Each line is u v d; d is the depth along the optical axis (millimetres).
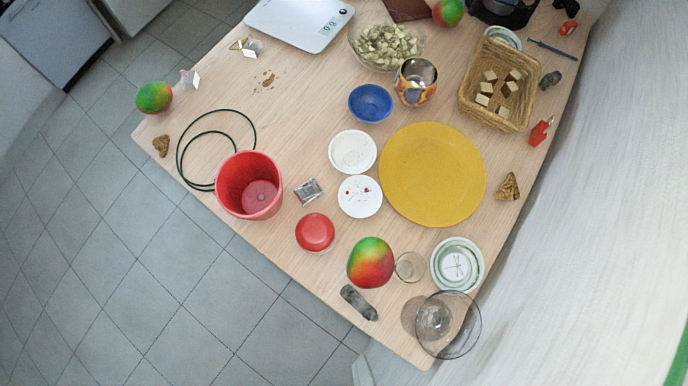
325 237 491
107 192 1383
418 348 492
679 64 252
